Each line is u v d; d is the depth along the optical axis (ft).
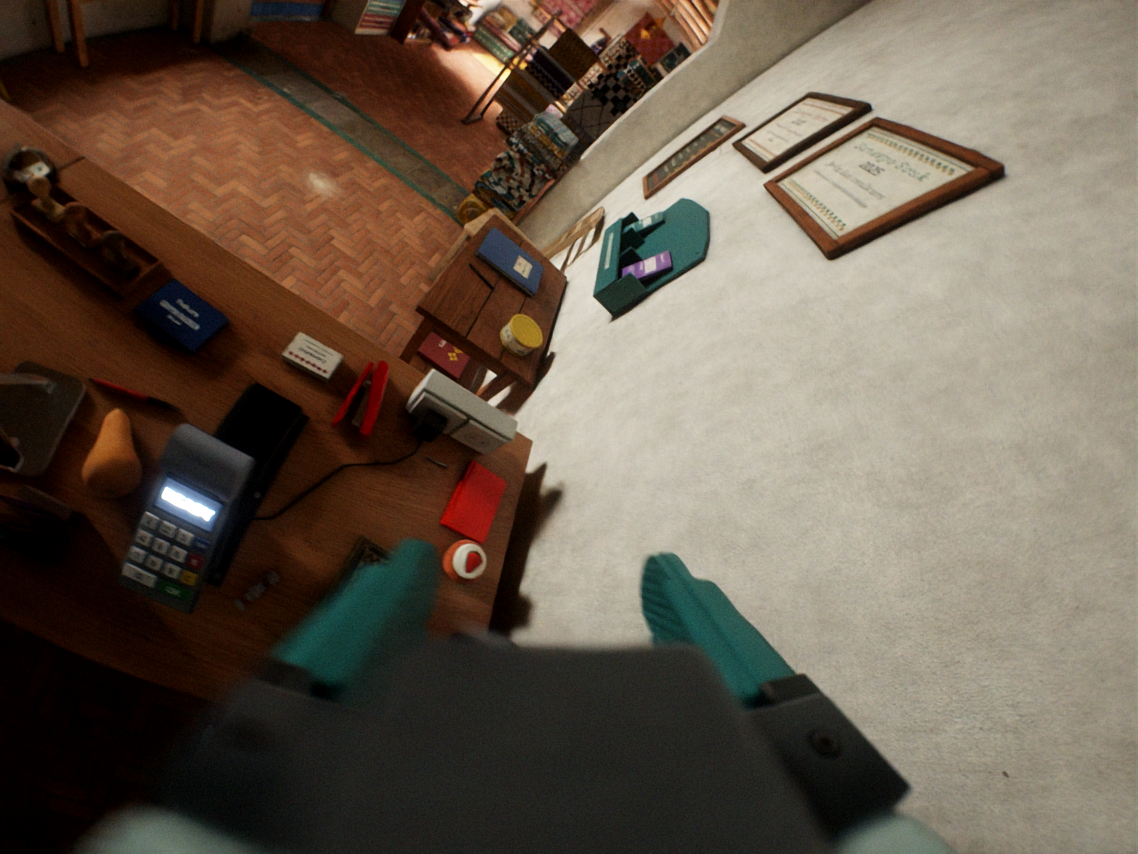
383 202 5.726
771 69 3.540
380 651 0.225
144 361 0.945
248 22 3.875
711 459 1.508
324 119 5.093
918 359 0.928
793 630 0.892
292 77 4.645
